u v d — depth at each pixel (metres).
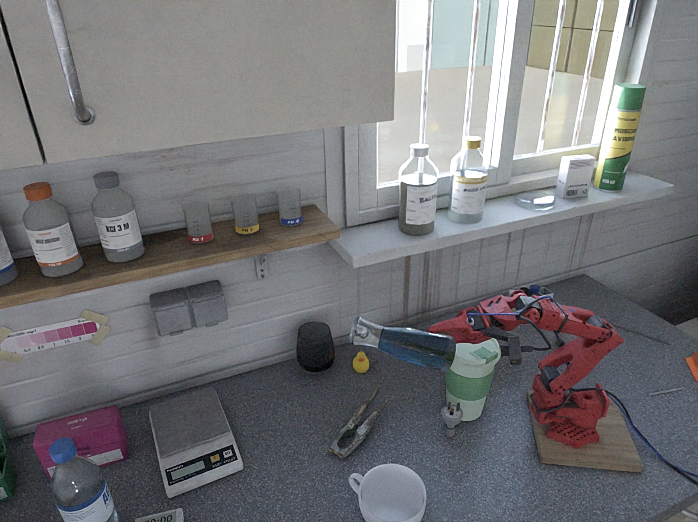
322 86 0.583
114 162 0.804
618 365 1.090
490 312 0.789
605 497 0.807
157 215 0.870
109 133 0.512
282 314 1.071
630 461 0.847
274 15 0.528
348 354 1.141
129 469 0.871
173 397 1.027
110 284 0.756
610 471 0.850
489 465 0.867
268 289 1.028
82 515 0.677
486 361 0.870
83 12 0.459
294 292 1.059
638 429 0.930
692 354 1.116
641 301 1.639
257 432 0.942
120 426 0.880
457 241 1.009
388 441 0.918
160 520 0.763
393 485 0.807
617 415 0.939
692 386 1.027
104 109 0.501
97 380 0.959
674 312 1.762
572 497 0.808
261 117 0.569
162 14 0.486
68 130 0.496
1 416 0.910
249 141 0.880
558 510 0.789
